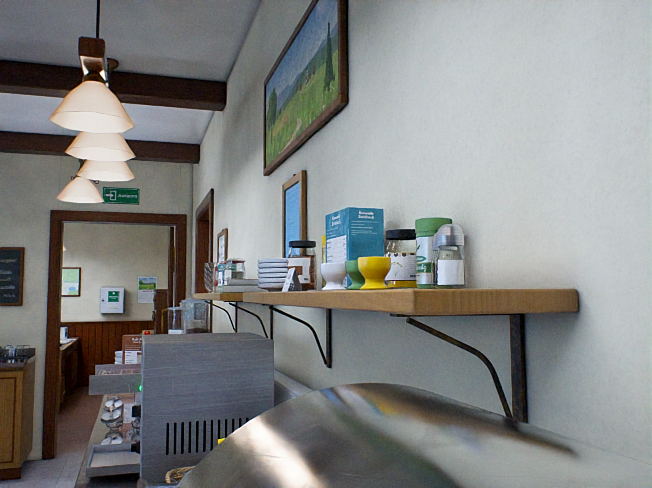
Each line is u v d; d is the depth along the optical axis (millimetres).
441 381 1018
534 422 779
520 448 305
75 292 9467
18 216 5327
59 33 2974
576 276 710
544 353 763
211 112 4279
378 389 494
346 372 1476
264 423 473
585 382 692
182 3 2674
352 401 456
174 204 5742
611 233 659
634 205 629
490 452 301
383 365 1257
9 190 5323
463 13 974
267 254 2404
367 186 1367
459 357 963
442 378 1015
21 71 3321
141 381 1678
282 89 2142
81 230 9581
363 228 1160
